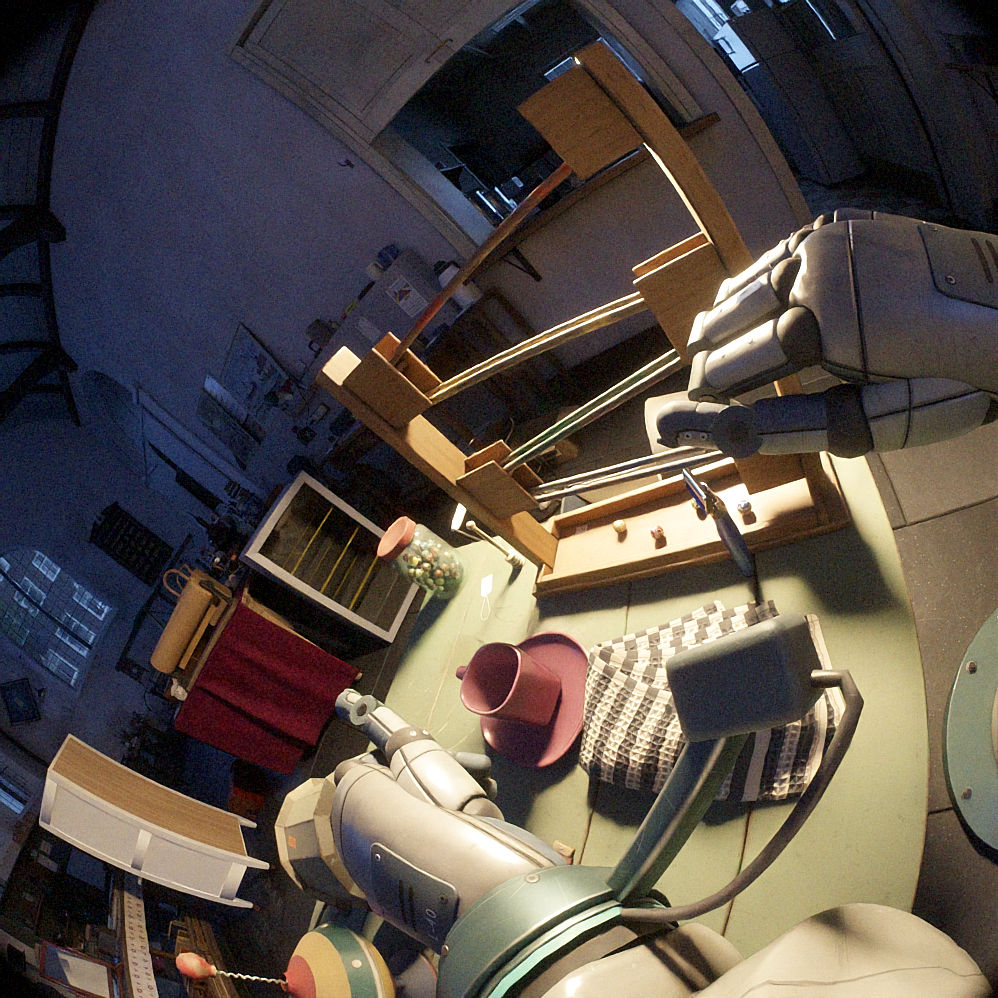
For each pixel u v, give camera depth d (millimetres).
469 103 3306
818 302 76
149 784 1236
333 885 258
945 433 64
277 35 709
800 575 299
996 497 491
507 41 2523
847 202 1475
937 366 57
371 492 2434
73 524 4397
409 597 2016
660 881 212
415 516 2760
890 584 231
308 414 2650
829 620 257
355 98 1062
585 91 134
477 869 81
